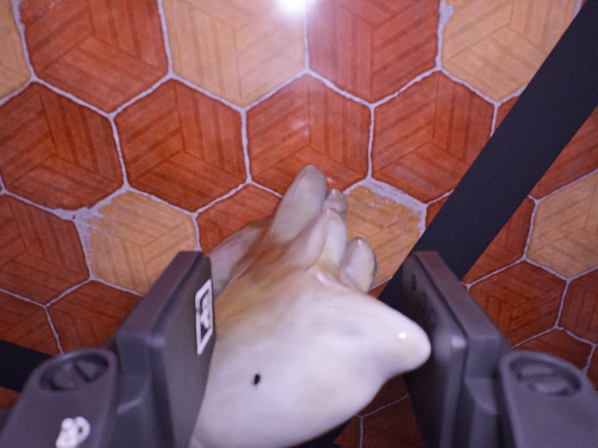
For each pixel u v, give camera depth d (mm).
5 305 189
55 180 166
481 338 68
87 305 191
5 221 172
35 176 164
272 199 174
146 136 160
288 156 166
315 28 147
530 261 194
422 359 80
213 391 99
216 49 148
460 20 149
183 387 83
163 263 184
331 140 165
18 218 171
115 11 142
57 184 166
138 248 180
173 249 181
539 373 64
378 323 82
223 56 150
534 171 174
